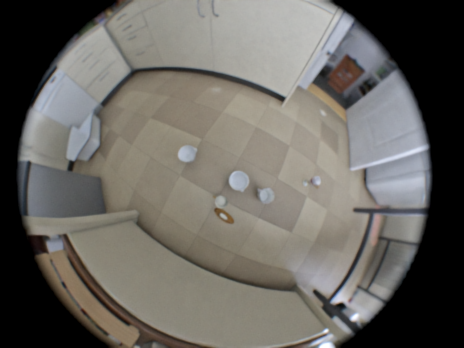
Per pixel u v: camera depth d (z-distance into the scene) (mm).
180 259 436
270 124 643
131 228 417
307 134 640
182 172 587
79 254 100
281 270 490
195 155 552
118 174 582
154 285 215
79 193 330
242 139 621
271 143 620
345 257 469
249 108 662
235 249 521
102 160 600
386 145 221
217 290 326
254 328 142
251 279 484
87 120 515
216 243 527
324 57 326
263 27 196
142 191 566
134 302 112
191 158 580
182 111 656
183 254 511
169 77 741
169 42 380
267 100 681
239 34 277
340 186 579
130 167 590
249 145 615
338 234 517
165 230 533
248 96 683
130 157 602
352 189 575
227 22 213
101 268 131
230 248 522
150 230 529
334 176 591
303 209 556
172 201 561
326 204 559
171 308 159
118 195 558
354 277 389
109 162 596
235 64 500
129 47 360
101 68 342
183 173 586
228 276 489
